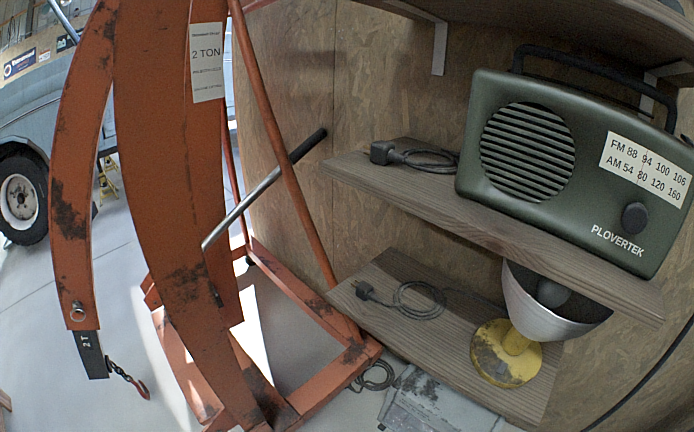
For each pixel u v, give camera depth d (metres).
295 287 0.903
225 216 0.582
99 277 0.935
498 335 0.395
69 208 0.282
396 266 0.596
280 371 0.756
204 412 0.483
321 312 0.816
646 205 0.144
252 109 0.909
